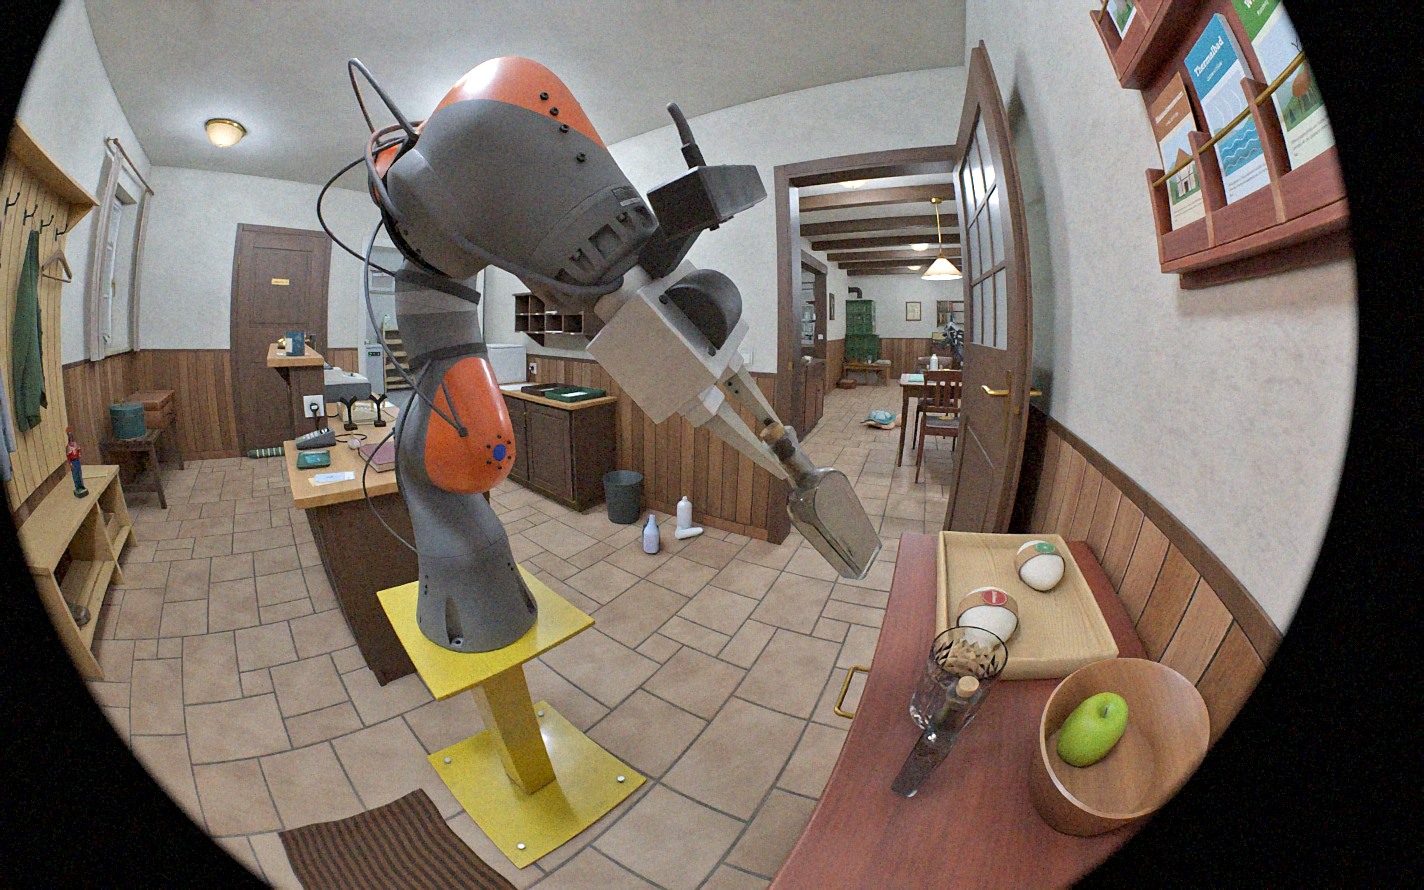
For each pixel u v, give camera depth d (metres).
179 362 1.638
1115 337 0.434
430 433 0.490
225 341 2.060
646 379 0.246
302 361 1.121
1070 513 0.518
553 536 2.063
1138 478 0.300
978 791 0.107
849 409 5.546
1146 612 0.165
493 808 0.432
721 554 1.926
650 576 1.720
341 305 3.074
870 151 1.763
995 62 0.928
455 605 0.490
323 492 0.760
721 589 1.606
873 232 5.126
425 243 0.224
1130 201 0.346
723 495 2.213
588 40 1.575
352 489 0.827
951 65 1.459
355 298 3.199
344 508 0.806
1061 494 0.590
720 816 0.484
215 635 0.505
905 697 0.261
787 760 0.657
